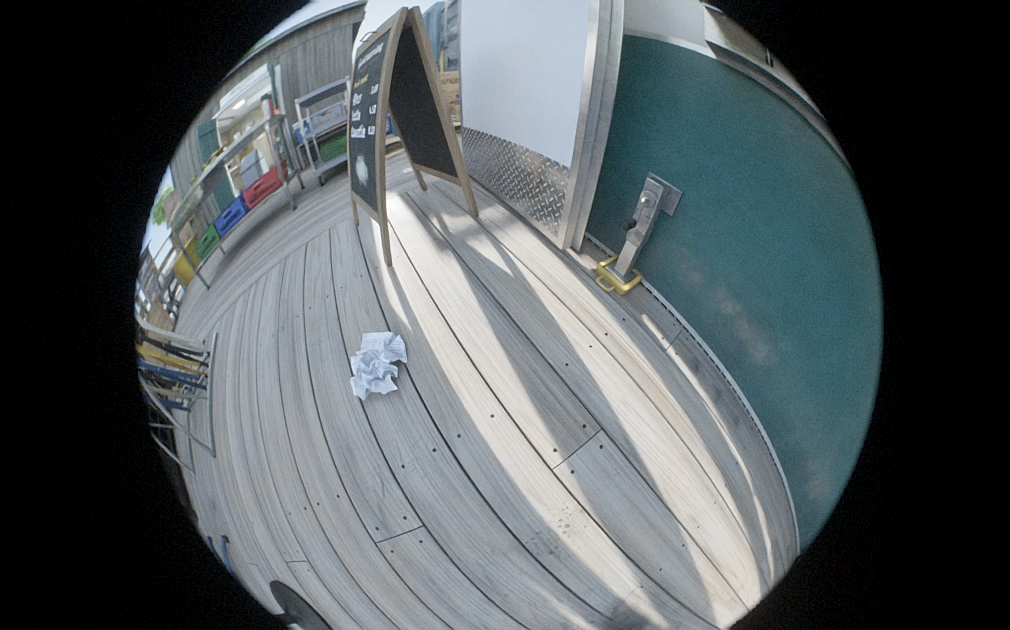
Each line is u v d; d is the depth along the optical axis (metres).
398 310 0.637
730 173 0.289
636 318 0.644
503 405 0.513
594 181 0.539
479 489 0.404
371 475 0.394
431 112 0.516
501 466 0.433
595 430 0.475
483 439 0.464
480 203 0.956
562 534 0.345
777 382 0.338
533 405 0.509
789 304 0.269
